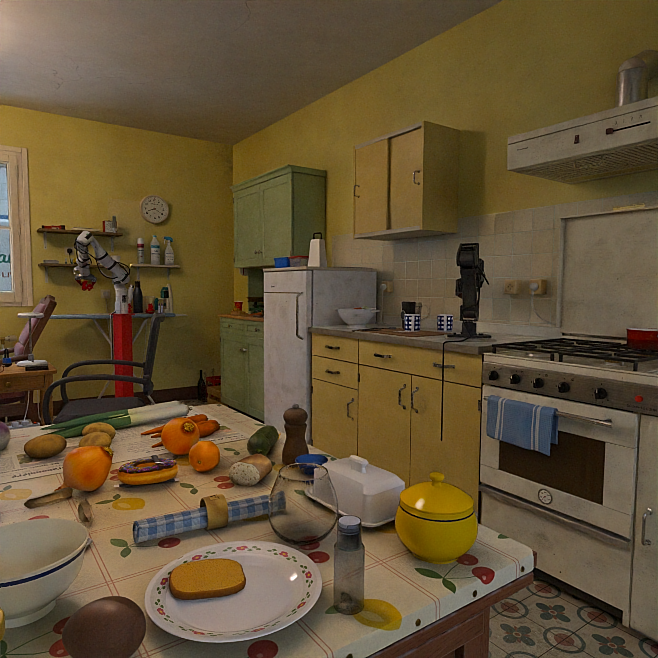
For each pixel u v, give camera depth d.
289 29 2.871
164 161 4.829
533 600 1.832
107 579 0.626
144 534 0.703
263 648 0.507
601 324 2.161
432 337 2.410
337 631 0.533
